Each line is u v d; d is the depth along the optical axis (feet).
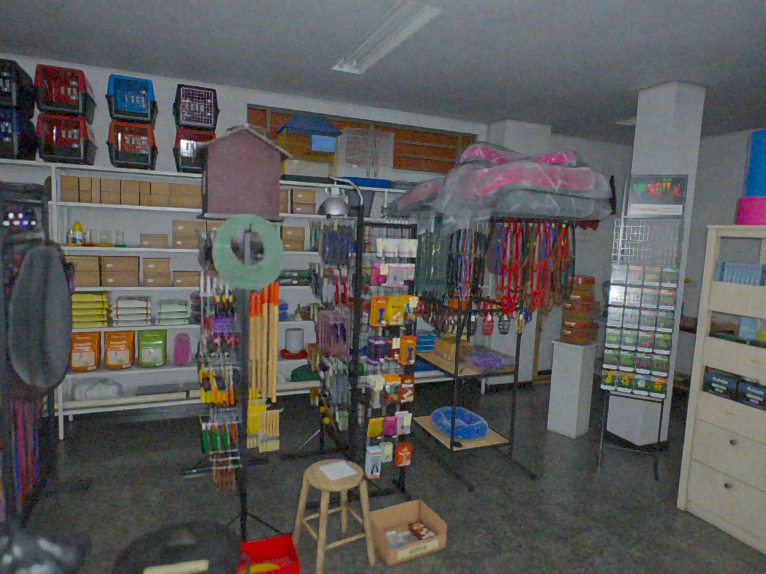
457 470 11.958
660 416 12.232
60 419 12.571
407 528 9.523
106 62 12.788
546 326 20.126
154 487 10.619
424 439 13.657
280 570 7.735
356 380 10.111
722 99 13.724
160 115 13.857
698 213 18.798
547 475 11.901
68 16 9.943
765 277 9.336
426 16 9.385
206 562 5.840
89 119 12.545
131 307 13.039
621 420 13.776
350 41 10.630
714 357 9.985
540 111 15.905
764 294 9.134
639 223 13.221
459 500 10.623
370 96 14.979
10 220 8.094
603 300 21.170
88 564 8.181
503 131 17.162
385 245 9.725
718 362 9.911
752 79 11.961
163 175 13.595
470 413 13.327
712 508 10.032
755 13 8.550
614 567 8.669
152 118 12.395
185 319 13.594
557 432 14.503
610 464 12.625
